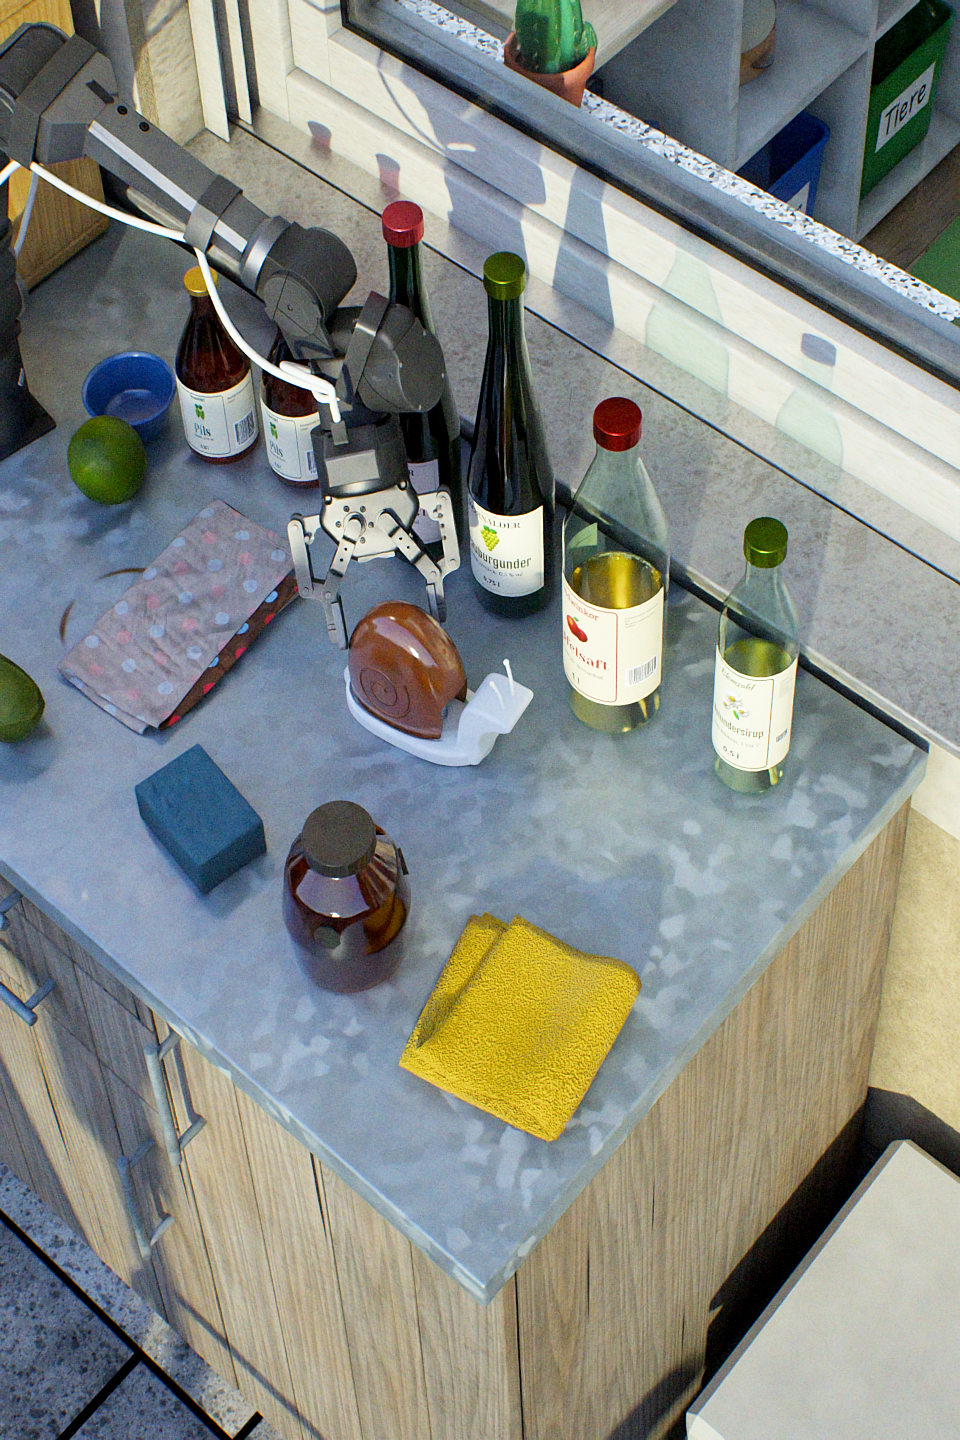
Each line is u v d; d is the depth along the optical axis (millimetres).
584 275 2167
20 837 1924
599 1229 1856
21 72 1840
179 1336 2606
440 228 2265
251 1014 1818
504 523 1959
